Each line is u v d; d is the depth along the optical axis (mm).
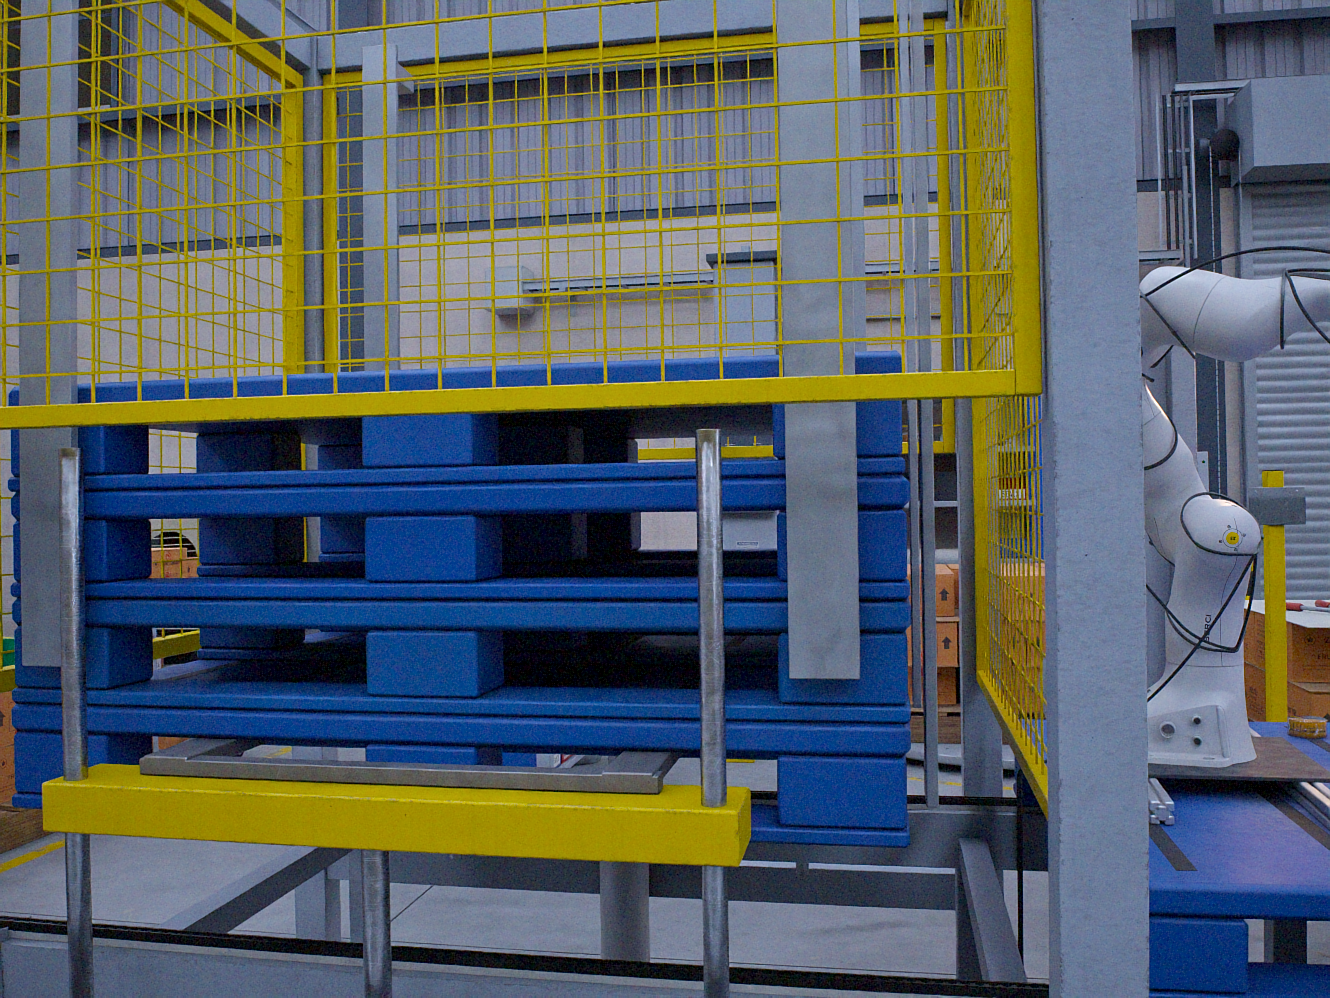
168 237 9278
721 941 1230
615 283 8098
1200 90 7458
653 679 1711
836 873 2502
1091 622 1067
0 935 1588
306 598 1481
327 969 1499
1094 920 1064
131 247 9118
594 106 8613
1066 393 1073
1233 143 7311
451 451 1444
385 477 1458
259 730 1487
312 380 1478
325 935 2717
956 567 5857
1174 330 1571
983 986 1358
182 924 1793
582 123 8660
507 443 1895
